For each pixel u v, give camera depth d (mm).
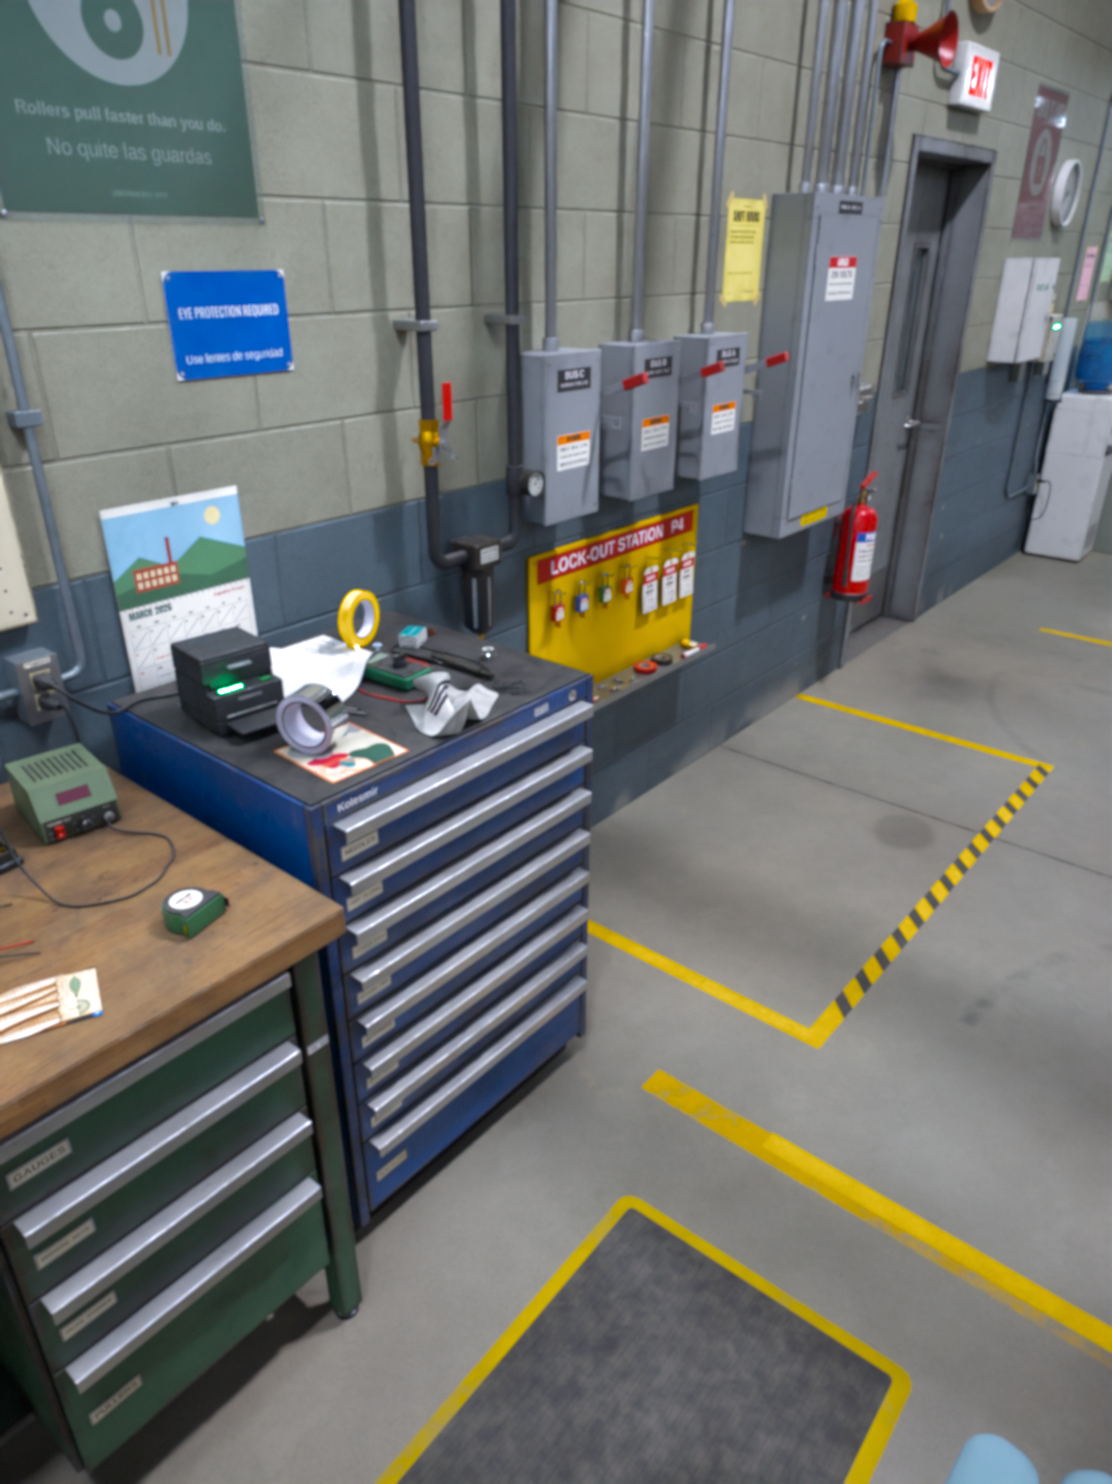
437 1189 2057
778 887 3033
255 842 1630
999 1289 1861
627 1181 2075
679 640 3366
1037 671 4589
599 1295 1839
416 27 1861
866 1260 1914
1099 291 6099
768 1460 1589
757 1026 2490
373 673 1891
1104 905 2952
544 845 1993
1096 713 4175
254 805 1588
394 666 1886
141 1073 1238
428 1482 1560
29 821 1607
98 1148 1258
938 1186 2066
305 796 1508
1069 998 2585
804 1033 2468
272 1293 1610
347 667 1924
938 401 4733
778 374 3260
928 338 4653
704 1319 1798
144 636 1879
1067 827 3350
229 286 1812
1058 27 4416
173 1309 1403
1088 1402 1679
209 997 1276
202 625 1968
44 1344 1282
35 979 1281
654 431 2743
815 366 3293
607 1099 2276
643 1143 2164
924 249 4426
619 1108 2252
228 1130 1425
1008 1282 1873
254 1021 1402
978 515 5555
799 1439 1617
